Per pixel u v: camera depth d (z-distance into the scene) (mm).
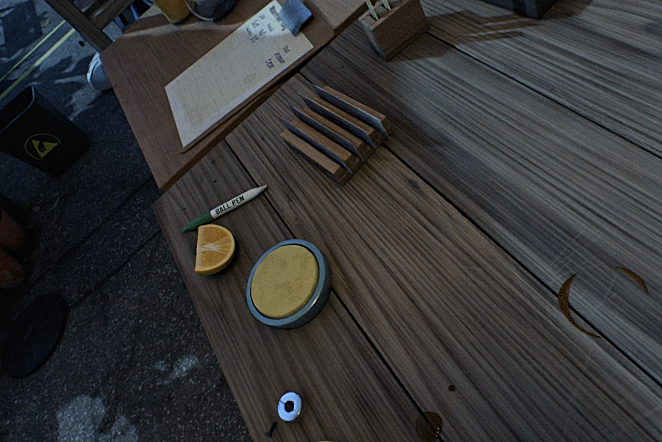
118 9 1203
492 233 411
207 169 639
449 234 429
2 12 5096
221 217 580
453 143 475
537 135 436
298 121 560
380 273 442
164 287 1850
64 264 2245
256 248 529
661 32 429
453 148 473
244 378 454
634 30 443
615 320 336
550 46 478
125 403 1656
